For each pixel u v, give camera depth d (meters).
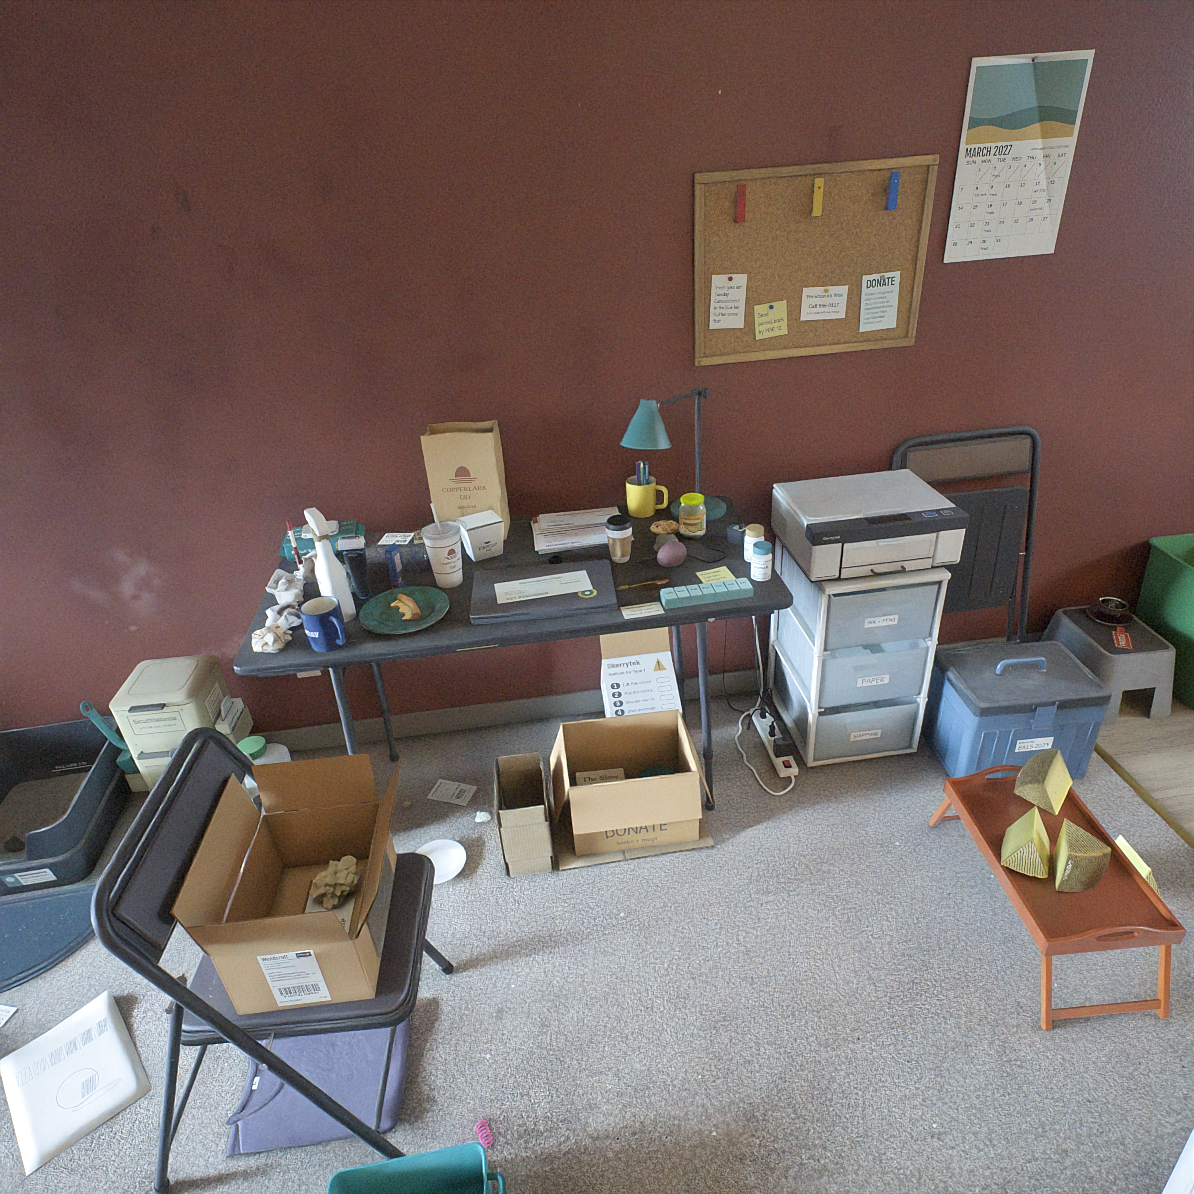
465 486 2.047
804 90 1.839
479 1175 1.462
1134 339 2.248
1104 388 2.312
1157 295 2.193
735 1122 1.539
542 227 1.911
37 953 1.959
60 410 1.977
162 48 1.652
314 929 1.197
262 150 1.763
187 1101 1.639
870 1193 1.425
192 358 1.956
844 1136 1.507
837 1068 1.614
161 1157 1.420
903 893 1.962
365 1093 1.617
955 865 2.024
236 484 2.125
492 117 1.787
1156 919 1.639
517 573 1.905
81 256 1.819
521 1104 1.593
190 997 1.173
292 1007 1.308
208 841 1.306
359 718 2.552
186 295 1.886
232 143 1.749
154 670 2.231
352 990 1.301
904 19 1.795
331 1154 1.535
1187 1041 1.617
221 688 2.301
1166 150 2.007
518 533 2.150
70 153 1.721
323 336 1.970
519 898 2.021
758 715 2.537
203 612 2.298
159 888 1.201
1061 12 1.828
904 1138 1.497
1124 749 2.342
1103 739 2.383
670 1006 1.749
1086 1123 1.500
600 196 1.894
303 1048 1.710
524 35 1.720
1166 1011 1.649
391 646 1.708
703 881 2.031
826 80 1.835
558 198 1.885
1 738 2.369
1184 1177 1.214
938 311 2.137
